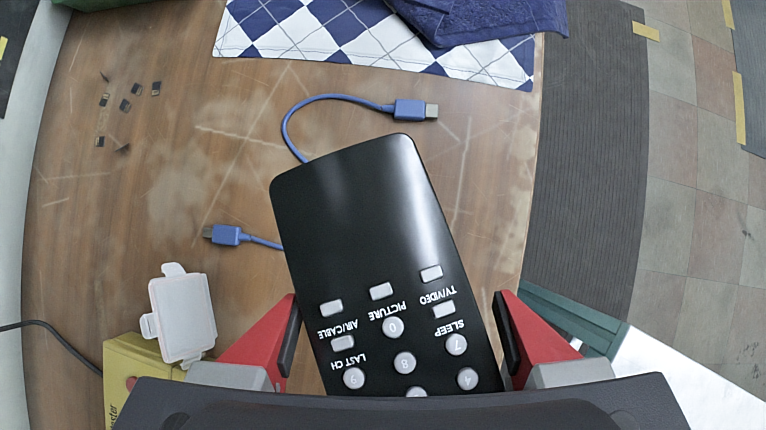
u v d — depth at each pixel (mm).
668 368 297
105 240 325
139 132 323
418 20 286
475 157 294
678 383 295
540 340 87
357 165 112
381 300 102
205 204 315
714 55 969
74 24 339
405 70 300
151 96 323
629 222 1002
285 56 309
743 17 943
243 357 89
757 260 940
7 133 295
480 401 55
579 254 1017
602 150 1015
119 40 330
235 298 310
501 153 292
